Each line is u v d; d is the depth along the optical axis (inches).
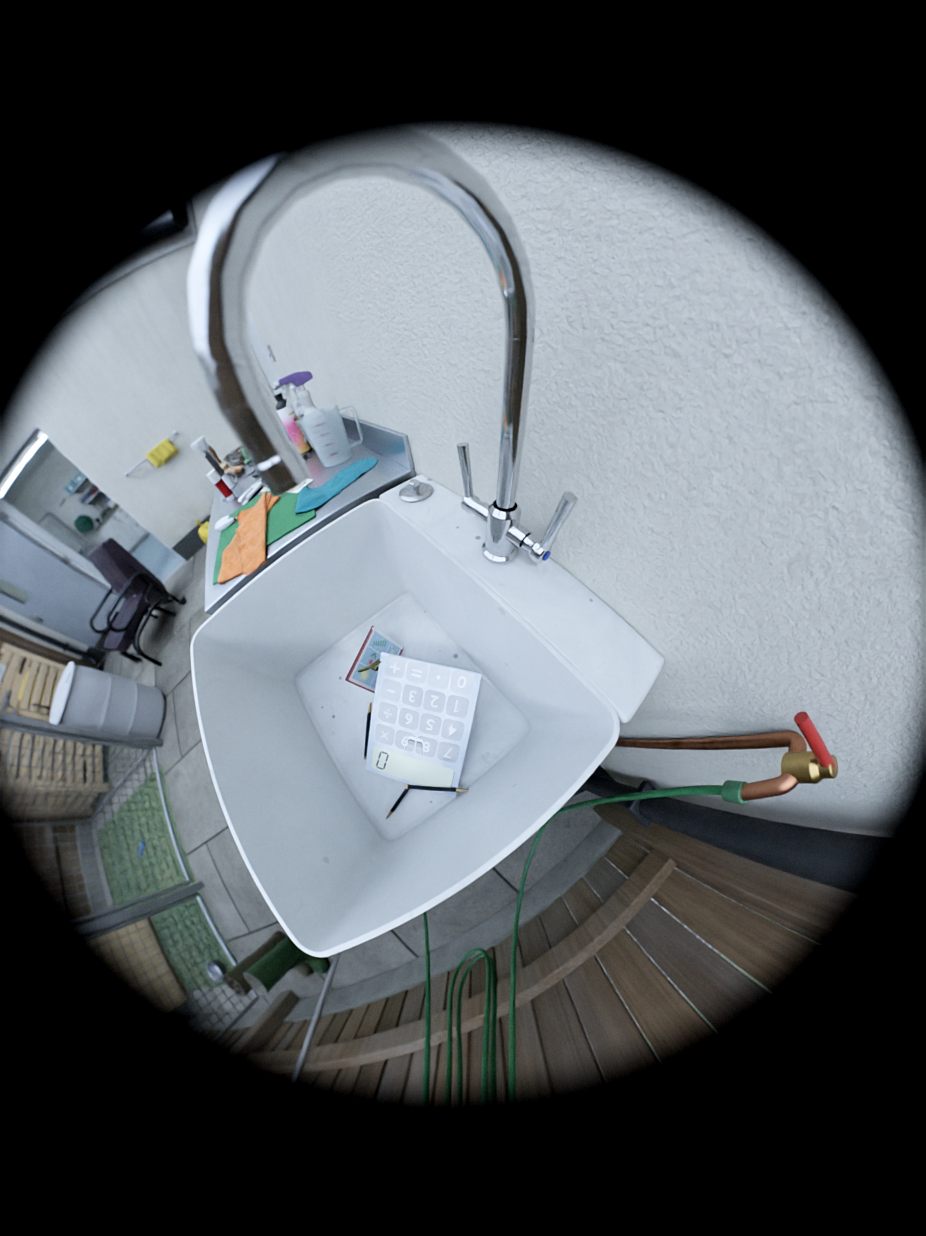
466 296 4.94
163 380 27.28
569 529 10.39
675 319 2.14
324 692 21.92
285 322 14.16
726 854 8.09
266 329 19.00
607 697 8.94
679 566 6.72
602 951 9.13
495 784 13.68
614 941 9.43
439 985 12.28
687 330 2.15
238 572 14.14
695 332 2.05
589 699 9.56
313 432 16.53
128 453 32.03
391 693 18.29
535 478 9.97
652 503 6.33
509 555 12.35
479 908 23.59
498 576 12.18
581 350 4.47
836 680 2.42
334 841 11.28
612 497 7.52
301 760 15.09
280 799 10.60
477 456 11.88
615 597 10.47
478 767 18.09
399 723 17.94
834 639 2.39
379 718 18.23
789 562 3.20
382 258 4.58
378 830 15.60
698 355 2.41
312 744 17.83
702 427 3.56
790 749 3.67
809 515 2.25
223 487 19.24
